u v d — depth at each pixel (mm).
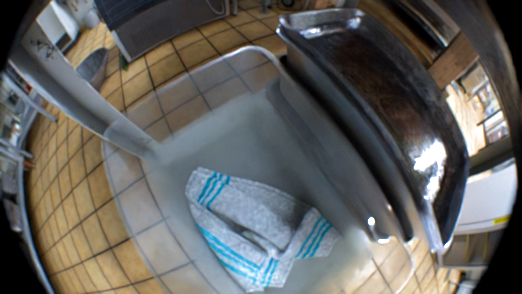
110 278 346
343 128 267
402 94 276
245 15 1006
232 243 305
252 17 998
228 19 976
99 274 333
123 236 462
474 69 785
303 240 315
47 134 552
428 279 354
